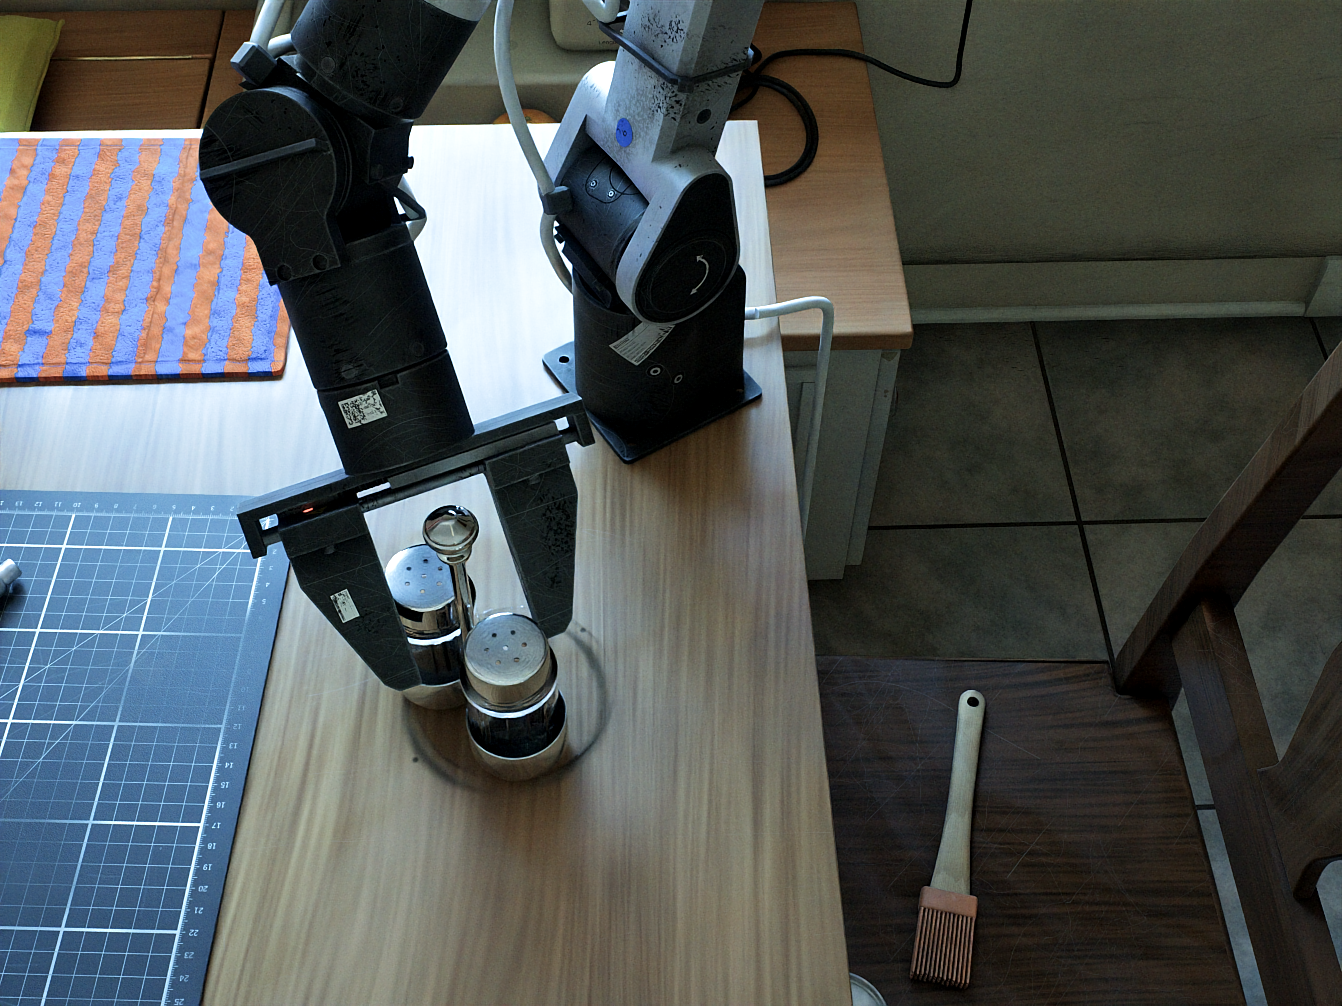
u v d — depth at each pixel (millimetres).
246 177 606
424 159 983
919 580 1703
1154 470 1798
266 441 847
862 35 1601
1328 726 856
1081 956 986
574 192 764
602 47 1361
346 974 673
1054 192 1782
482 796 724
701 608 787
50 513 813
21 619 774
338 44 590
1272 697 1622
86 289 907
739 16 678
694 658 769
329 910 690
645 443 844
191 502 818
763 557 806
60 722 740
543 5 1412
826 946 683
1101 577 1709
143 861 699
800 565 803
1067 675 1108
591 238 760
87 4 1536
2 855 700
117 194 954
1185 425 1839
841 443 1440
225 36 1515
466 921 688
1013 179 1764
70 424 852
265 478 832
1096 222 1822
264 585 788
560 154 767
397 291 631
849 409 1402
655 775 731
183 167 970
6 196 952
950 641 1658
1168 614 1030
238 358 877
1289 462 901
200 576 791
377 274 625
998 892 1011
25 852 701
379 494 671
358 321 625
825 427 1421
